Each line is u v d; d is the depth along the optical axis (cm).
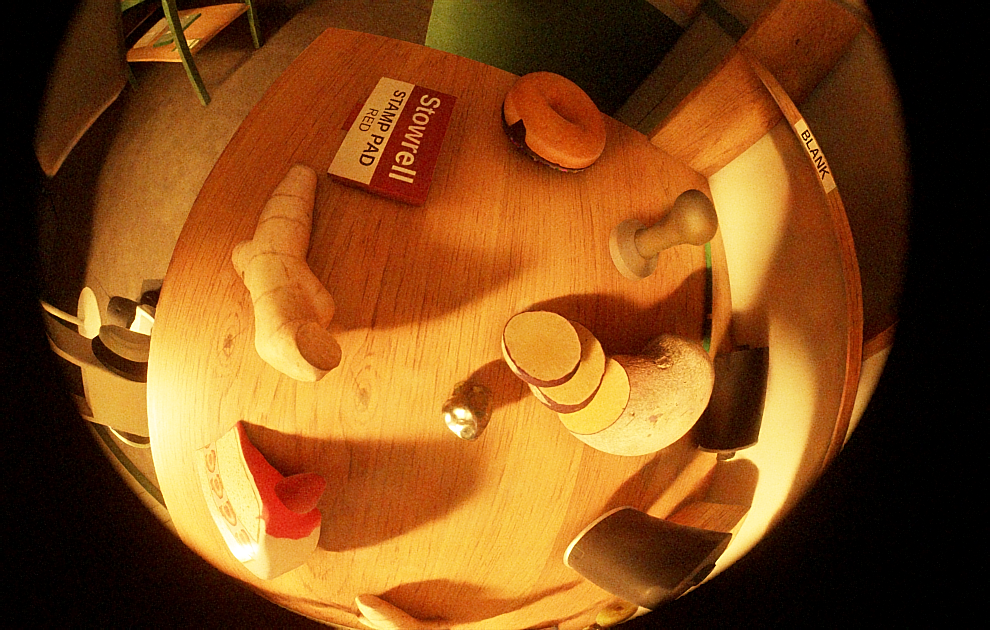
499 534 9.4
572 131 20.8
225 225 14.6
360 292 16.0
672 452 14.5
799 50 11.3
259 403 10.5
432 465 11.9
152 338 8.5
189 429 6.8
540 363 14.0
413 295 16.8
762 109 21.0
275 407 10.8
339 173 17.5
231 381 10.4
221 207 15.0
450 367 15.3
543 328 16.3
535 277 19.7
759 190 24.5
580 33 53.2
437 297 17.2
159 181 69.9
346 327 14.7
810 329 11.0
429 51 28.3
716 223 15.1
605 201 25.1
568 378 13.3
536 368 13.7
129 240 53.2
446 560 7.3
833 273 9.8
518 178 23.3
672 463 13.8
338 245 16.8
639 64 55.3
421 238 18.7
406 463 11.6
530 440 14.0
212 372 10.1
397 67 25.8
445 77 26.8
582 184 25.2
